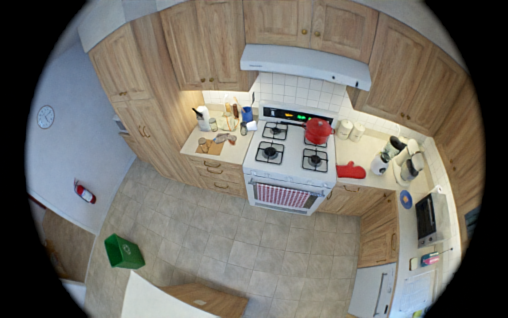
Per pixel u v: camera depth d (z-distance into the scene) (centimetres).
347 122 134.0
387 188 111.7
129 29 53.6
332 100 133.7
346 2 46.4
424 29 31.0
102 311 77.3
